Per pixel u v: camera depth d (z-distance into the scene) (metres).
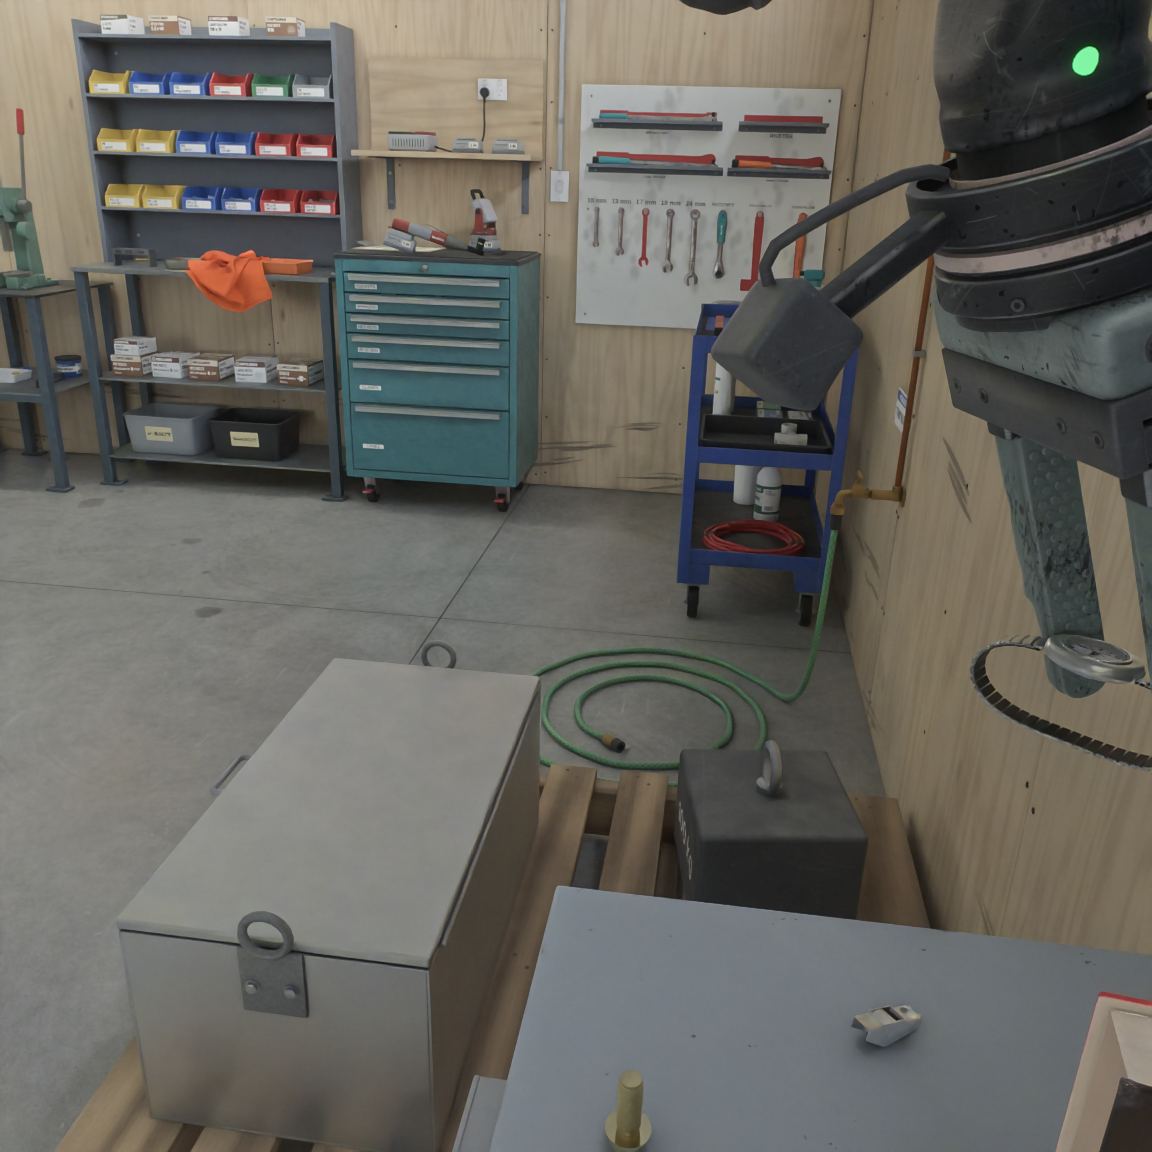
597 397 4.381
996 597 1.570
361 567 3.565
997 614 1.557
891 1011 0.518
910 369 2.429
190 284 4.455
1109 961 0.570
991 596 1.597
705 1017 0.523
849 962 0.563
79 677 2.751
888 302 2.836
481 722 1.660
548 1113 0.467
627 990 0.539
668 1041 0.508
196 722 2.547
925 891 1.875
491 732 1.631
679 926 0.586
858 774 2.411
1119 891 1.047
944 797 1.791
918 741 2.030
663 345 4.263
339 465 4.213
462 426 3.993
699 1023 0.519
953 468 1.916
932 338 2.202
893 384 2.649
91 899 1.928
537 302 4.188
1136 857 1.014
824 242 4.010
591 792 2.045
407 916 1.225
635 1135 0.448
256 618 3.140
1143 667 0.312
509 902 1.674
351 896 1.255
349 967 1.178
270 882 1.275
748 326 0.245
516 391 3.910
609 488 4.520
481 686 1.776
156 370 4.271
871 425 2.970
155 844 2.088
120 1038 1.625
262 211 4.099
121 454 4.365
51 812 2.180
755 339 0.238
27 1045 1.607
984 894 1.511
